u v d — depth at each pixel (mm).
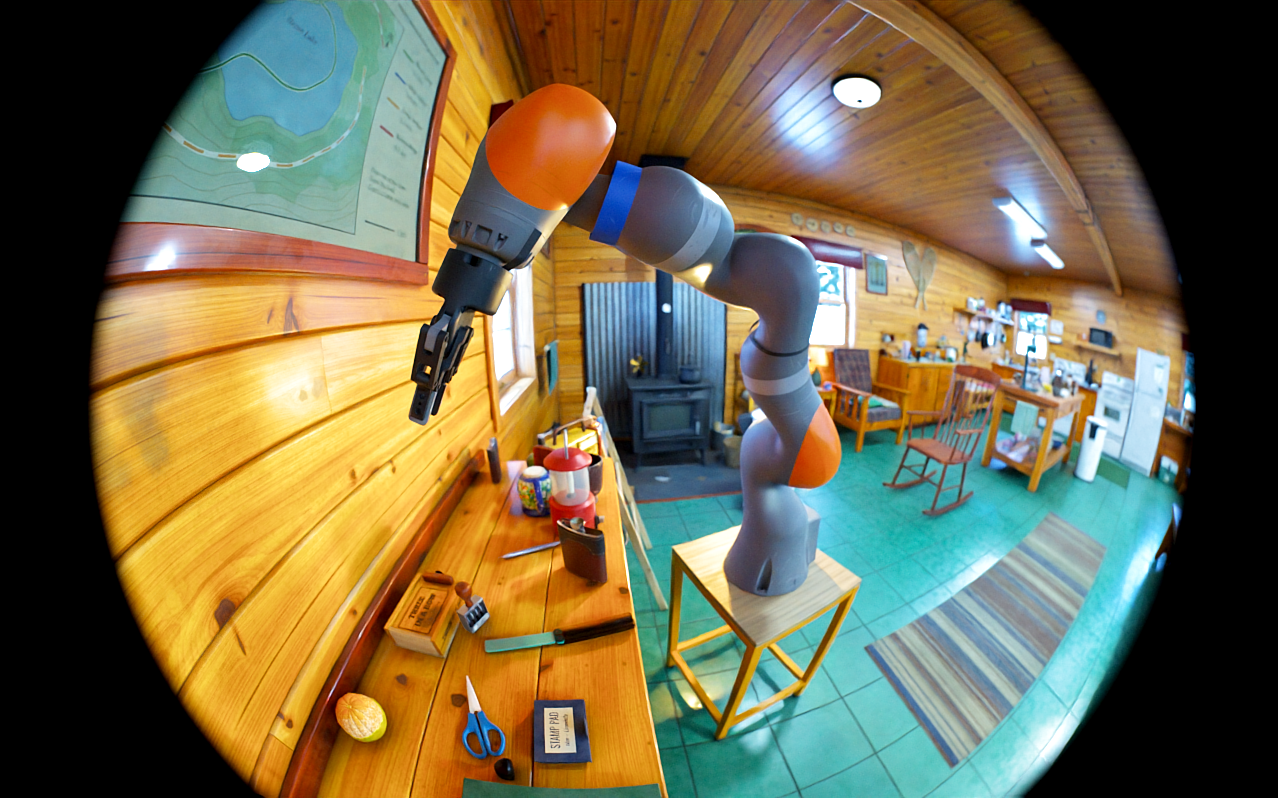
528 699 328
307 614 240
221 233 124
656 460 3203
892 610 1196
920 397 3472
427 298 725
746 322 3557
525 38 907
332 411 388
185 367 112
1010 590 934
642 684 368
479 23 571
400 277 555
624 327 3392
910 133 1353
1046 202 1116
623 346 3428
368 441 484
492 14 623
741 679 650
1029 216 1517
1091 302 1913
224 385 173
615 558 655
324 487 350
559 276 3222
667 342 2953
